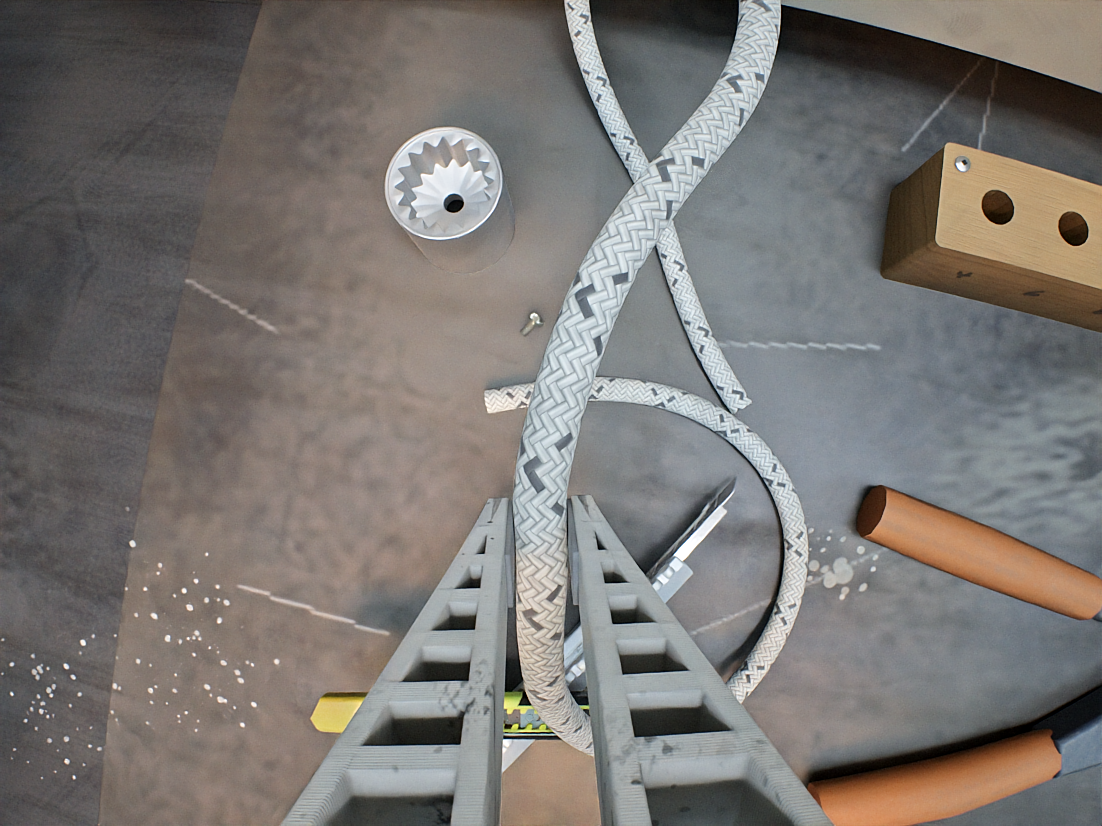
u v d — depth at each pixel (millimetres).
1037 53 228
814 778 280
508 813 285
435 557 291
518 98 299
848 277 289
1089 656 277
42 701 296
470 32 301
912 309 287
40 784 294
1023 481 282
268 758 290
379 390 295
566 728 174
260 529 295
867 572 283
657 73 297
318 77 303
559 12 300
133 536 297
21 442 302
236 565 295
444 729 78
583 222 295
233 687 292
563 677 151
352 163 300
